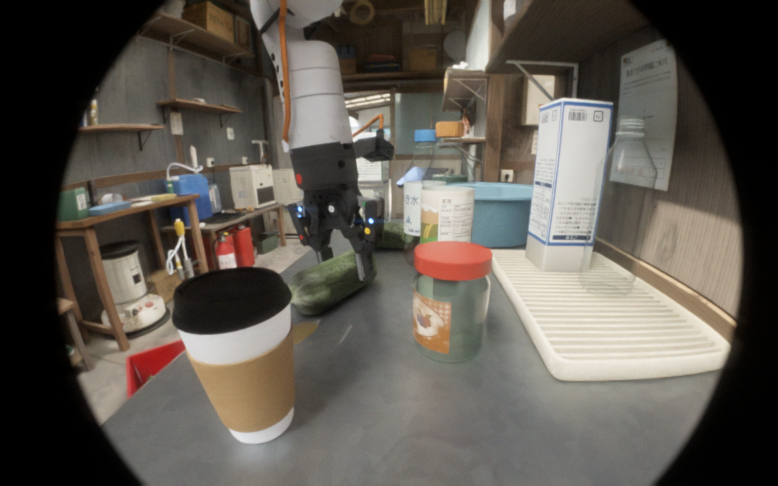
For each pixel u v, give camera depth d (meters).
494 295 0.387
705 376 0.215
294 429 0.193
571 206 0.390
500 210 0.534
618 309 0.311
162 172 2.279
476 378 0.241
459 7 3.134
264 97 3.453
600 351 0.248
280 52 0.286
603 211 0.526
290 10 0.275
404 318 0.334
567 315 0.305
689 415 0.180
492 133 1.699
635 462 0.156
